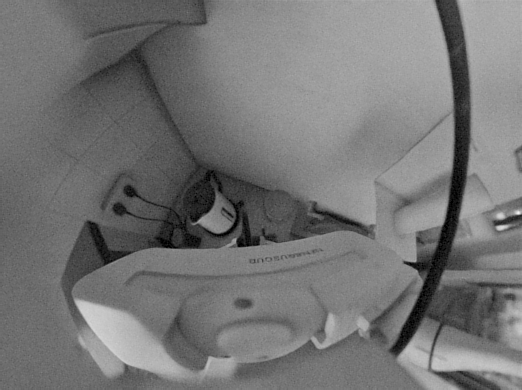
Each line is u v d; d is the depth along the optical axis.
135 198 0.271
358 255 0.062
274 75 0.158
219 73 0.164
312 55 0.109
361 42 0.067
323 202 0.515
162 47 0.089
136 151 0.229
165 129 0.307
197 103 0.246
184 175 0.516
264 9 0.055
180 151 0.432
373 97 0.129
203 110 0.268
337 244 0.079
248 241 0.126
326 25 0.063
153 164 0.316
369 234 0.490
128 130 0.175
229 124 0.302
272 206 0.460
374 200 0.363
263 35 0.093
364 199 0.384
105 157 0.135
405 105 0.107
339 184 0.375
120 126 0.147
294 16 0.061
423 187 0.203
